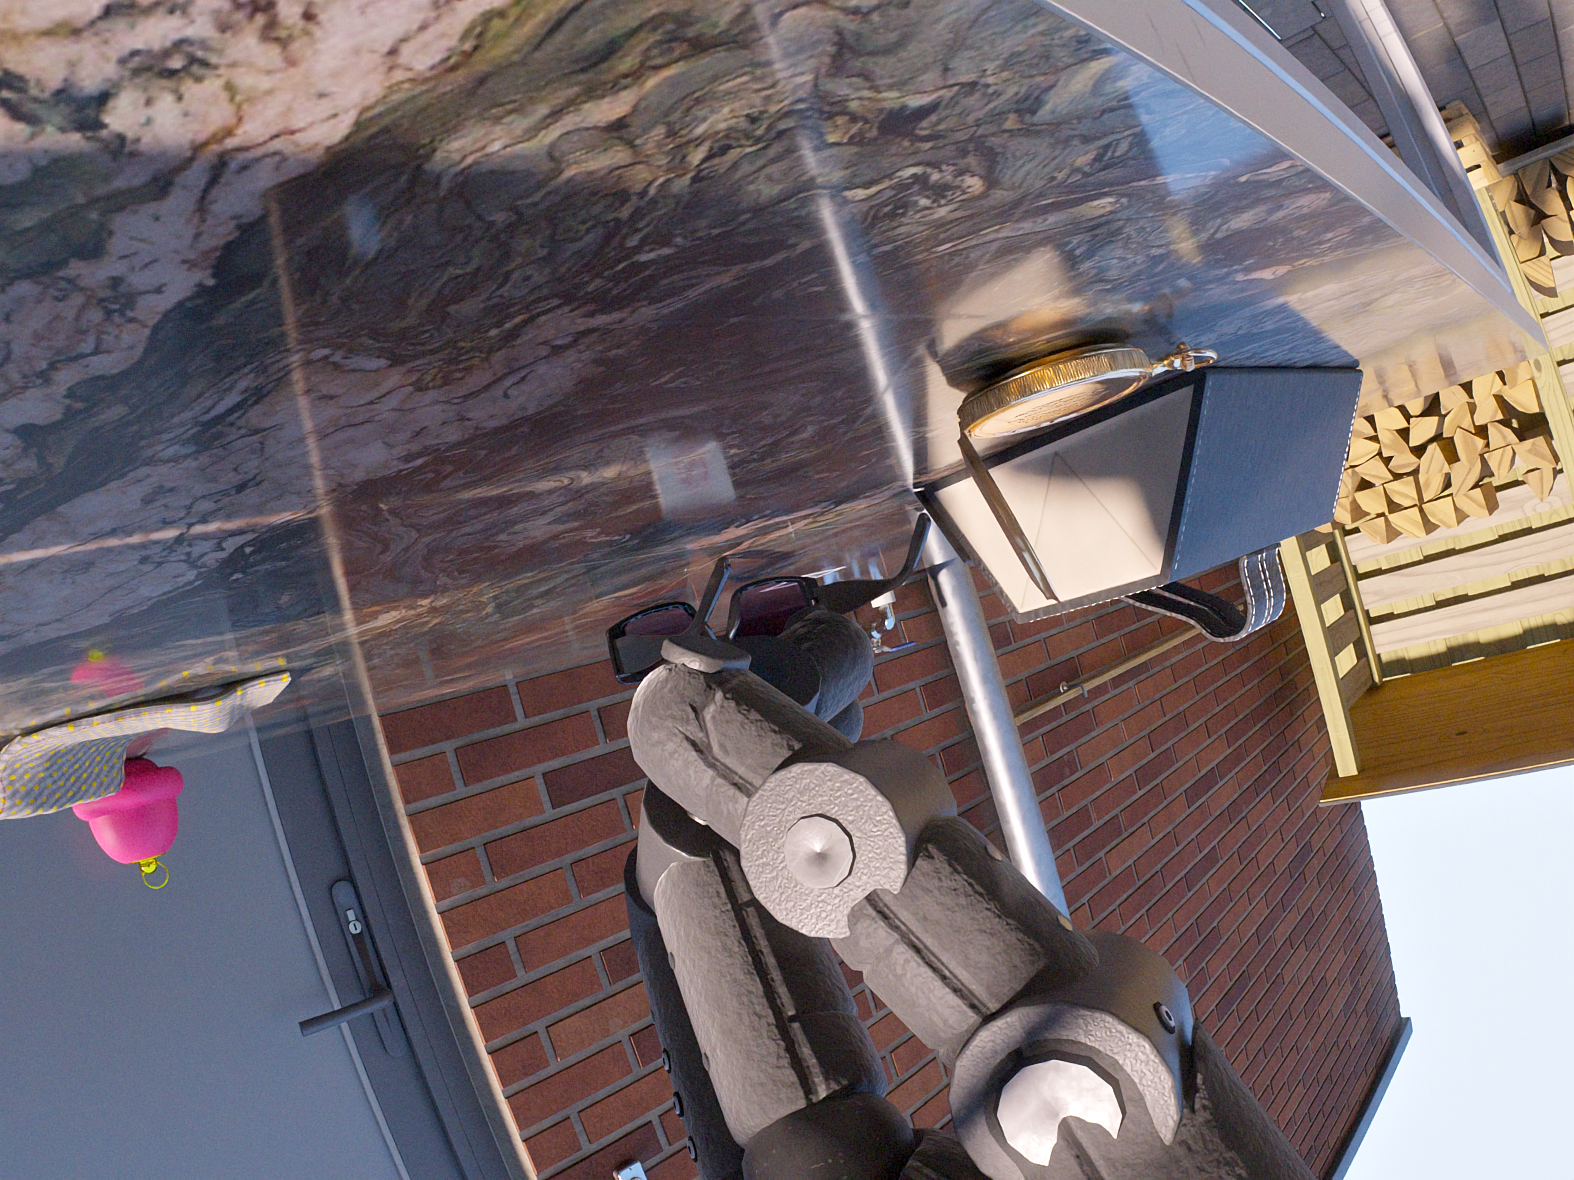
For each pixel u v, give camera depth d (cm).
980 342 20.4
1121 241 16.0
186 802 105.4
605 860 129.1
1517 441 230.6
